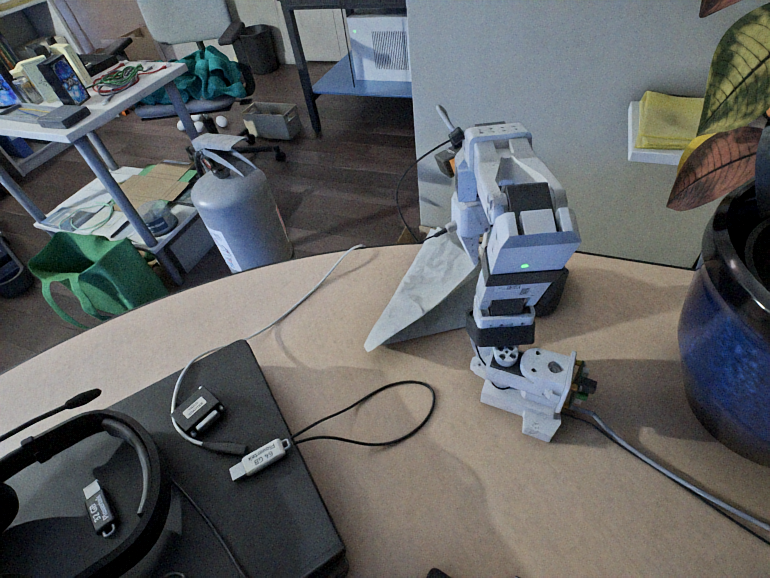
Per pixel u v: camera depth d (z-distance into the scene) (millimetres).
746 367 294
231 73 1991
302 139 2490
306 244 1830
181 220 1672
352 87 2355
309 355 521
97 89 1379
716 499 365
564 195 283
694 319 343
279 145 2470
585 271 566
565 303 533
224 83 1884
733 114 277
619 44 716
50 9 2535
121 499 376
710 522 359
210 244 1875
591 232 1004
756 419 311
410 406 460
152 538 335
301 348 529
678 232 926
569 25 722
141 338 570
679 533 356
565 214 268
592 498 380
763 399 294
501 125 375
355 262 626
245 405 427
